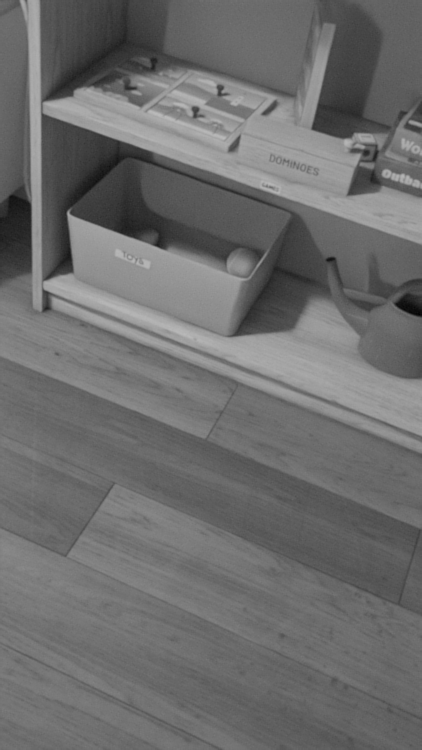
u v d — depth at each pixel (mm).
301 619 1278
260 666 1215
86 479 1409
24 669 1165
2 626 1205
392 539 1407
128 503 1386
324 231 1683
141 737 1122
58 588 1259
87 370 1591
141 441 1484
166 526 1364
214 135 1368
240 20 1493
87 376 1579
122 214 1784
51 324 1668
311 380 1545
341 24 1430
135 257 1549
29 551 1297
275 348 1594
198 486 1430
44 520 1340
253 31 1495
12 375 1555
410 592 1339
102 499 1384
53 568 1282
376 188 1342
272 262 1667
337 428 1573
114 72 1476
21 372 1564
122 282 1607
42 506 1359
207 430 1524
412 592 1339
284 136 1308
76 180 1618
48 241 1600
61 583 1265
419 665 1251
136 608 1253
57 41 1368
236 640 1238
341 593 1320
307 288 1740
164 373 1613
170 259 1518
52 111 1393
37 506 1357
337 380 1554
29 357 1594
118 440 1479
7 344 1611
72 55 1430
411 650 1267
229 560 1334
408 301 1567
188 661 1205
